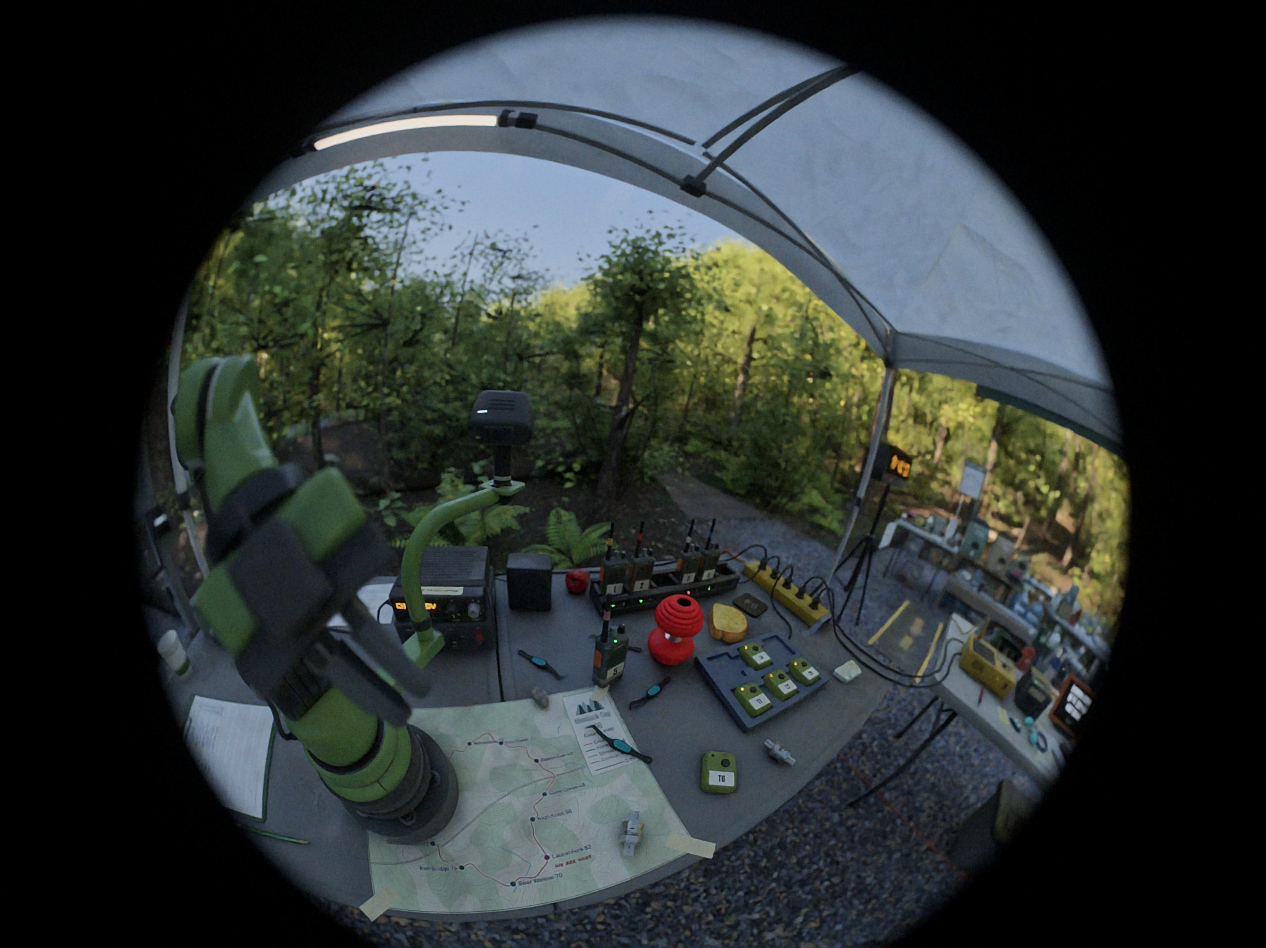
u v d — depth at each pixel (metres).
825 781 0.755
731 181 0.492
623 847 0.216
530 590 0.617
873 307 0.832
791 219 0.543
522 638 0.555
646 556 0.708
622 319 2.654
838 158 0.269
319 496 0.075
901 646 1.580
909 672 1.305
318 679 0.114
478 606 0.458
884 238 0.504
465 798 0.232
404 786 0.153
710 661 0.560
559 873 0.168
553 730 0.377
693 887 0.414
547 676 0.479
